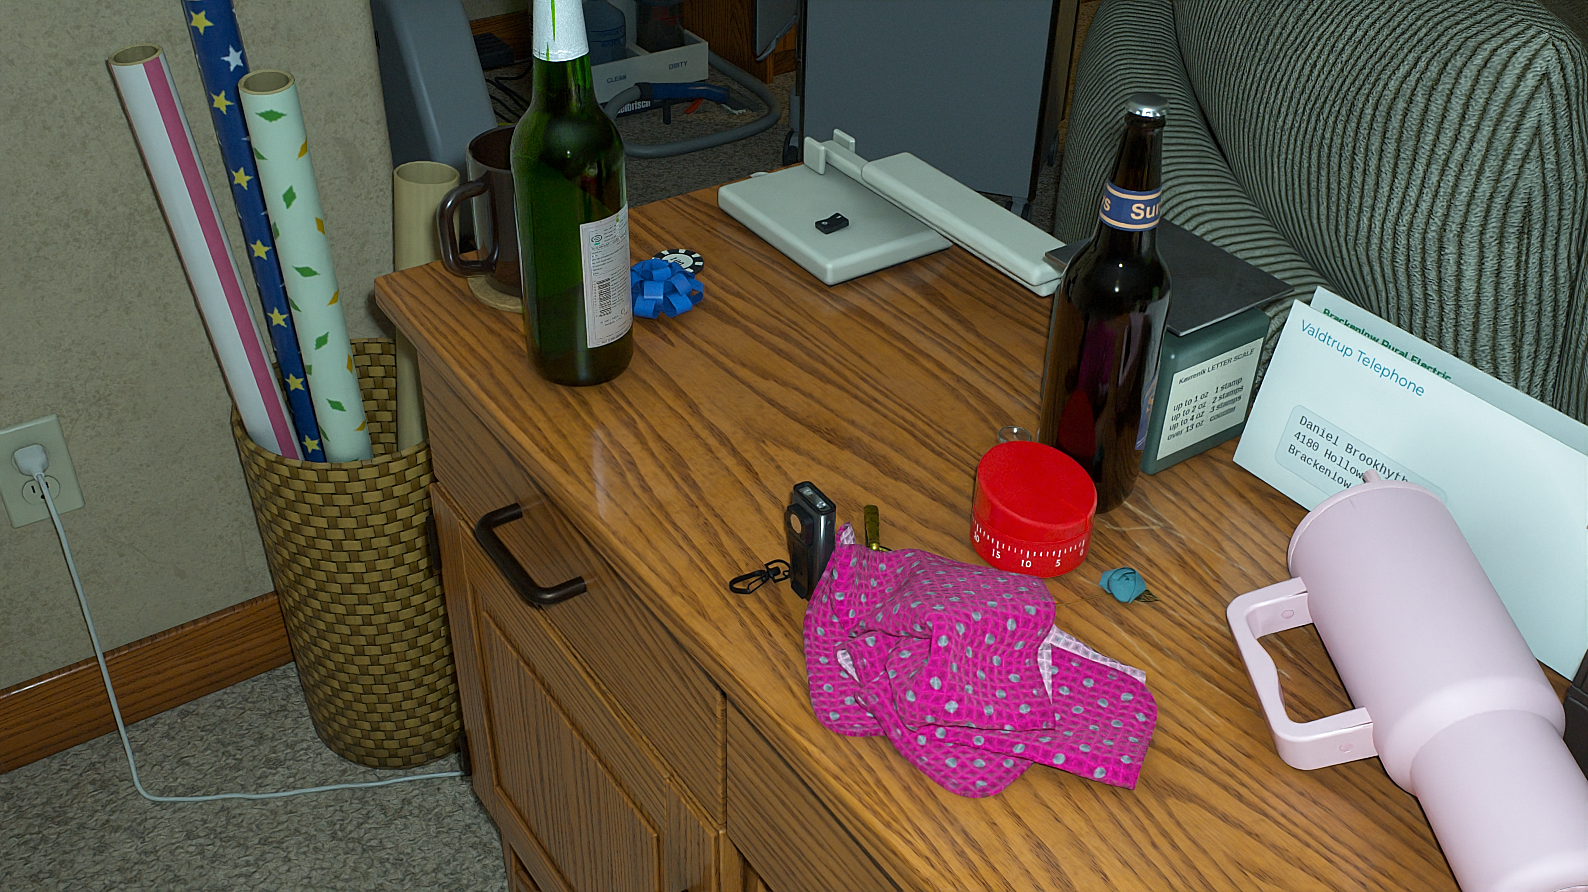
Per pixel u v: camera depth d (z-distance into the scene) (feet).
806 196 3.716
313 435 5.001
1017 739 2.287
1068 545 2.612
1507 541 2.475
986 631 2.326
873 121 8.596
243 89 3.741
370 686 5.069
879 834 2.191
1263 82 3.931
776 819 2.627
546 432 2.983
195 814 5.158
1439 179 3.310
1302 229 3.858
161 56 3.904
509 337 3.272
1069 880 2.120
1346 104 3.530
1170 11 5.418
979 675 2.317
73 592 5.129
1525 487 2.439
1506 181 3.226
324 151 4.863
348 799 5.230
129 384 4.873
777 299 3.440
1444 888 2.126
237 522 5.368
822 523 2.467
